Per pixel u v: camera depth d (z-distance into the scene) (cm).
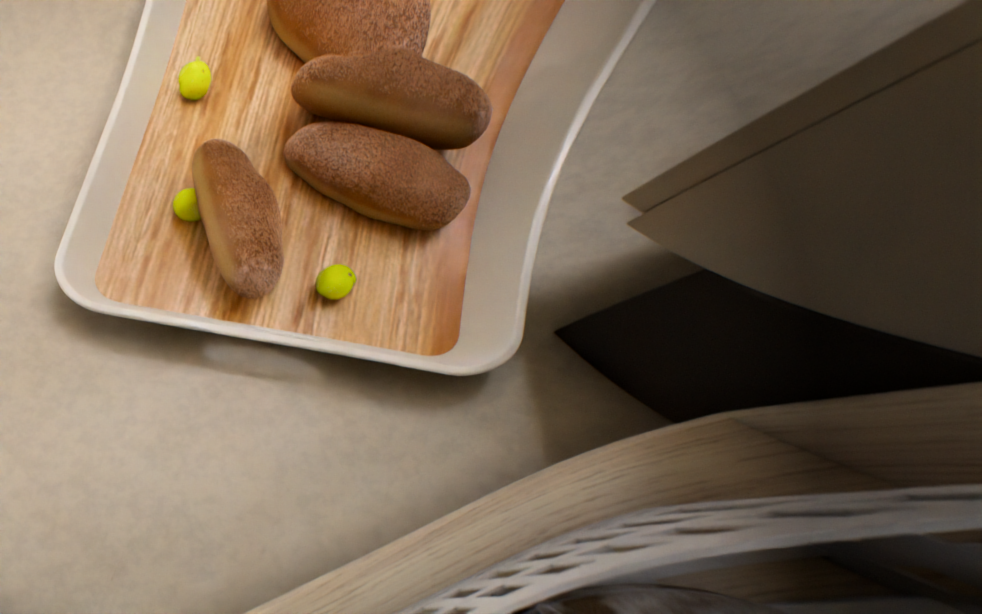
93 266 45.1
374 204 43.7
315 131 45.0
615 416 41.8
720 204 34.8
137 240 46.2
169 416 42.6
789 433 34.8
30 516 40.5
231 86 50.9
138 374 43.6
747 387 38.1
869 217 33.1
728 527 25.7
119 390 43.3
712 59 49.4
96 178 44.3
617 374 41.9
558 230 46.5
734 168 34.2
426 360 39.4
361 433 41.8
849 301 34.5
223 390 43.1
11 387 43.6
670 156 47.6
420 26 47.3
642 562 21.8
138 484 41.1
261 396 42.9
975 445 32.5
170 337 44.5
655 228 36.5
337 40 47.6
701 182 35.1
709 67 49.3
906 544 31.8
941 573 33.4
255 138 49.1
